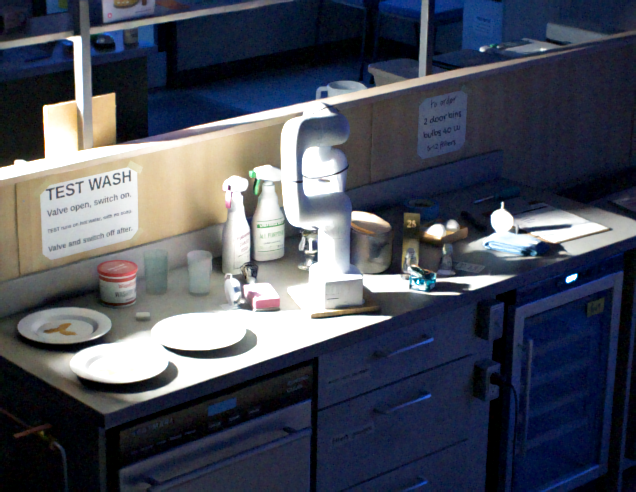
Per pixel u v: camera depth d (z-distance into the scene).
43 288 4.411
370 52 10.889
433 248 4.880
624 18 8.784
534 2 9.212
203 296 4.508
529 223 5.080
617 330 5.198
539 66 5.520
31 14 9.195
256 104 9.698
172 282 4.598
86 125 4.476
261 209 4.715
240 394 4.134
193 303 4.462
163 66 9.920
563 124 5.684
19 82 6.734
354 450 4.479
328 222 4.371
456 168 5.353
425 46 5.251
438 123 5.272
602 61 5.729
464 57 5.755
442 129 5.291
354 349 4.372
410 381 4.554
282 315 4.396
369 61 10.671
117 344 4.159
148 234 4.625
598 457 5.331
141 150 4.524
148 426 3.962
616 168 5.944
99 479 3.946
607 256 4.946
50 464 4.102
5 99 6.712
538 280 4.762
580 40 6.110
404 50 10.728
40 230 4.383
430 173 5.278
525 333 5.455
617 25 8.828
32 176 4.315
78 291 4.490
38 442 4.122
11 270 4.357
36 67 6.712
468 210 5.196
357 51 10.881
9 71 6.635
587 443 5.359
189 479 4.019
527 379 4.889
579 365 5.203
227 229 4.618
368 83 10.173
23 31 4.383
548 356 5.387
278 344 4.222
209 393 4.038
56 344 4.199
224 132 4.699
